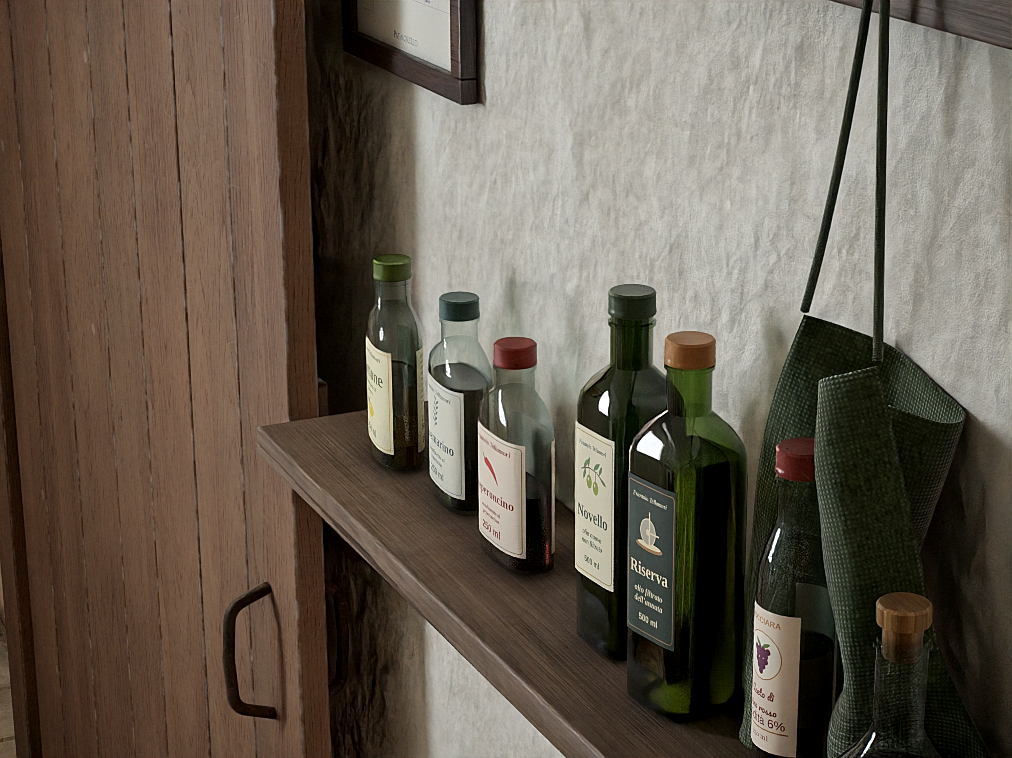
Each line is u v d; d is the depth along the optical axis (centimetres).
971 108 130.3
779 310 153.2
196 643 257.1
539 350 190.2
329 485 193.5
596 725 151.6
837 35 142.0
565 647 163.0
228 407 234.4
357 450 201.5
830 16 142.5
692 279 163.8
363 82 219.5
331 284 236.1
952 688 132.8
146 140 246.0
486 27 191.1
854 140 141.9
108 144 259.3
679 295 166.0
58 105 276.2
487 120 193.6
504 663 160.8
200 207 232.9
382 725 240.6
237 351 229.5
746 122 153.8
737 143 155.3
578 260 180.9
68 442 296.0
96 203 267.5
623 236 173.0
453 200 202.9
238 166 220.5
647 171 167.9
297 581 223.6
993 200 129.6
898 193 138.3
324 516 193.0
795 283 150.8
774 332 154.2
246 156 218.0
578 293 181.7
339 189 229.8
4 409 328.9
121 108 252.6
